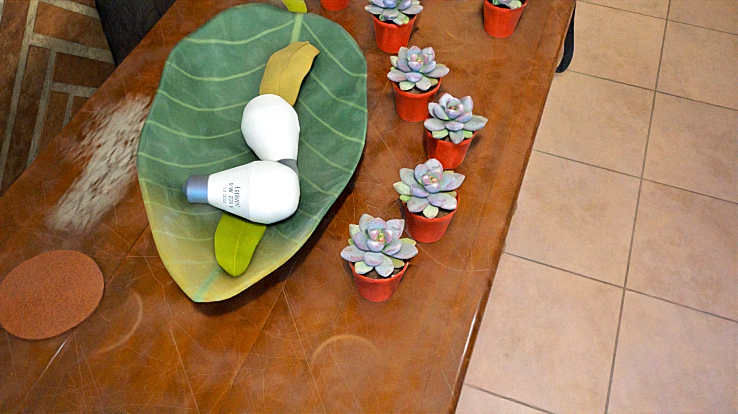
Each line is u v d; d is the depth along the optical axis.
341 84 0.799
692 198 1.803
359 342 0.640
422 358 0.632
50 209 0.725
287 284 0.676
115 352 0.628
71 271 0.676
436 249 0.706
